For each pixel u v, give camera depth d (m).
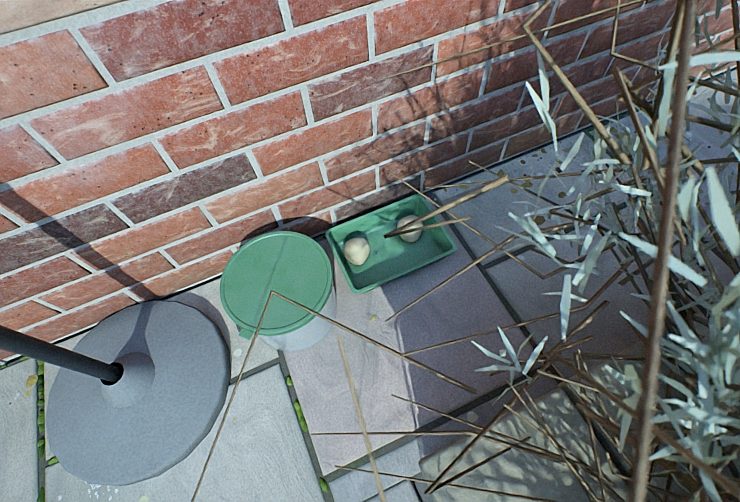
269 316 0.621
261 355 0.745
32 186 0.501
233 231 0.739
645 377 0.078
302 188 0.720
